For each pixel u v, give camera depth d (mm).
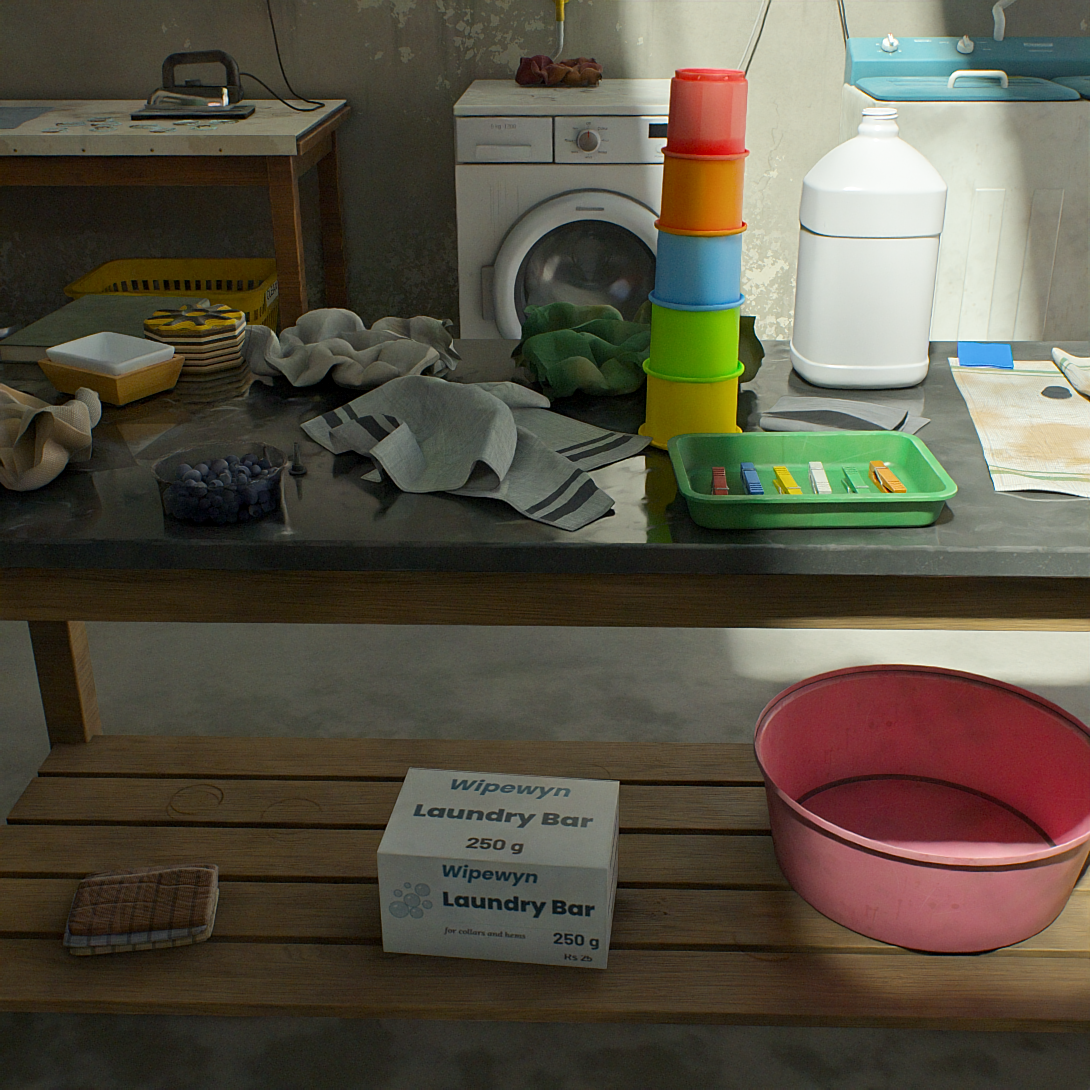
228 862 1626
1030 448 1332
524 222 3058
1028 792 1686
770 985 1432
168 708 2336
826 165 1446
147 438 1376
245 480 1187
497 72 3555
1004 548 1125
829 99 3554
